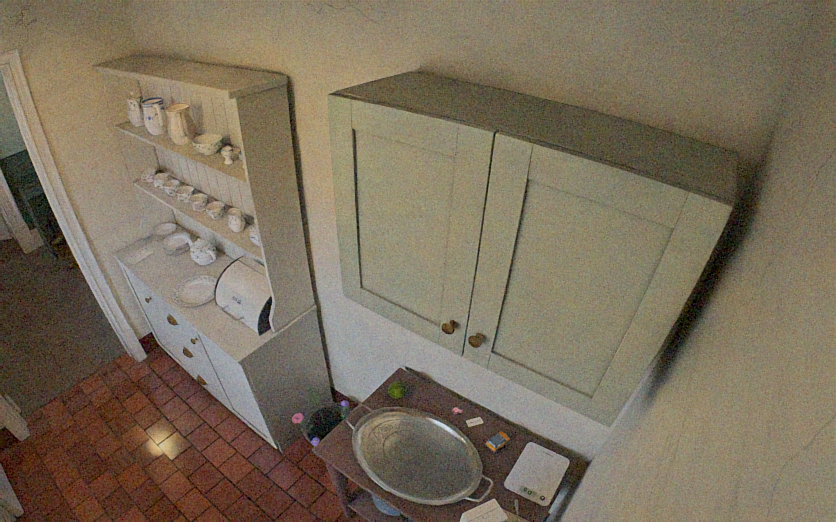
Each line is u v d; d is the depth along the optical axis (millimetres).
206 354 1994
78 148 1888
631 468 698
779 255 425
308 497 2027
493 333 1001
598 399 914
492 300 950
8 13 1345
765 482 226
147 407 2369
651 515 426
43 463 1944
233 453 2193
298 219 1689
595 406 930
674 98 798
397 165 923
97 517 1758
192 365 2340
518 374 1023
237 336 1796
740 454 290
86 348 2691
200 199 1956
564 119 834
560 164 706
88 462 2004
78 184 1958
